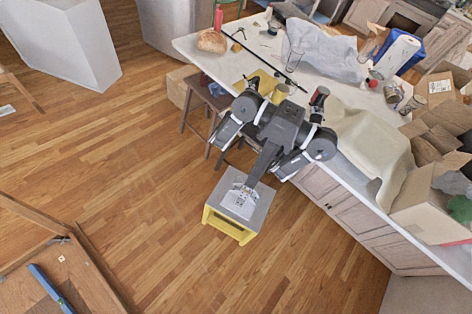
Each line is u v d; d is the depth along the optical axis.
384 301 1.605
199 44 1.300
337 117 1.262
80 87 2.121
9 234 1.376
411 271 1.503
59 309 1.220
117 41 2.623
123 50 2.556
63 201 1.536
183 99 2.069
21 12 1.648
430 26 3.401
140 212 1.602
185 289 1.402
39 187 1.555
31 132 1.767
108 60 2.061
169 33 2.381
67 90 2.069
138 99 2.191
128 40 2.679
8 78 1.548
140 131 1.987
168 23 2.292
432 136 1.282
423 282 1.457
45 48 1.883
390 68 1.561
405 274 1.559
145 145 1.918
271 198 1.371
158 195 1.700
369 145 0.971
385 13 3.668
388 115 1.398
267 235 1.708
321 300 1.535
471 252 0.947
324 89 1.261
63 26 1.638
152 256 1.464
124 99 2.153
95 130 1.896
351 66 1.566
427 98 1.397
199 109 2.290
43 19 1.641
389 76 1.615
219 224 1.530
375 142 0.991
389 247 1.522
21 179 1.561
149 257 1.458
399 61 1.509
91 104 2.038
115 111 2.051
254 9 3.947
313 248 1.728
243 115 0.761
